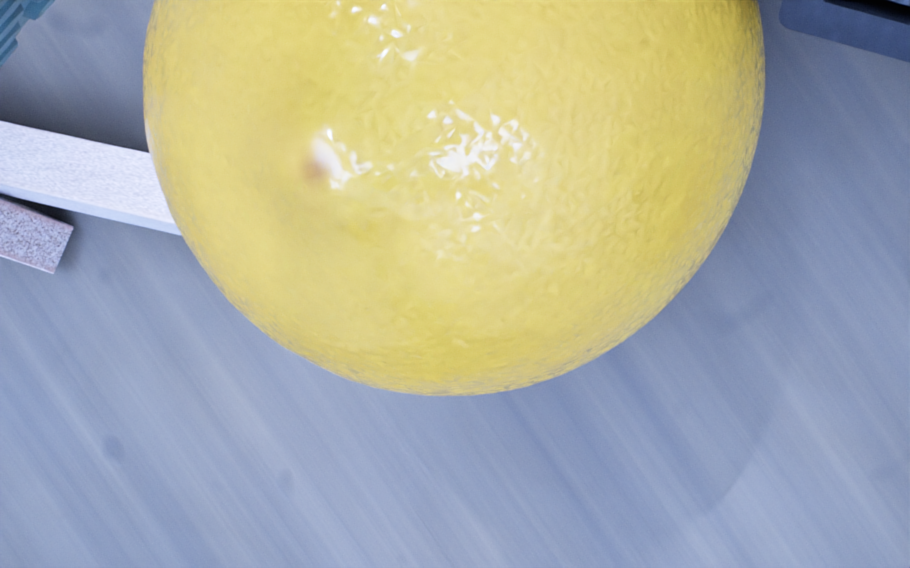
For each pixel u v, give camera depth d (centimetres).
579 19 13.3
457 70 13.0
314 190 12.9
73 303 23.1
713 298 20.4
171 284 22.6
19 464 24.0
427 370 14.6
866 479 20.3
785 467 20.6
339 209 13.0
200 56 13.8
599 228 13.8
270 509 22.9
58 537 24.1
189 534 23.4
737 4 15.0
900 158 19.3
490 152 13.1
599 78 13.4
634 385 20.9
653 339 20.7
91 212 21.3
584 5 13.4
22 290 23.3
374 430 22.2
